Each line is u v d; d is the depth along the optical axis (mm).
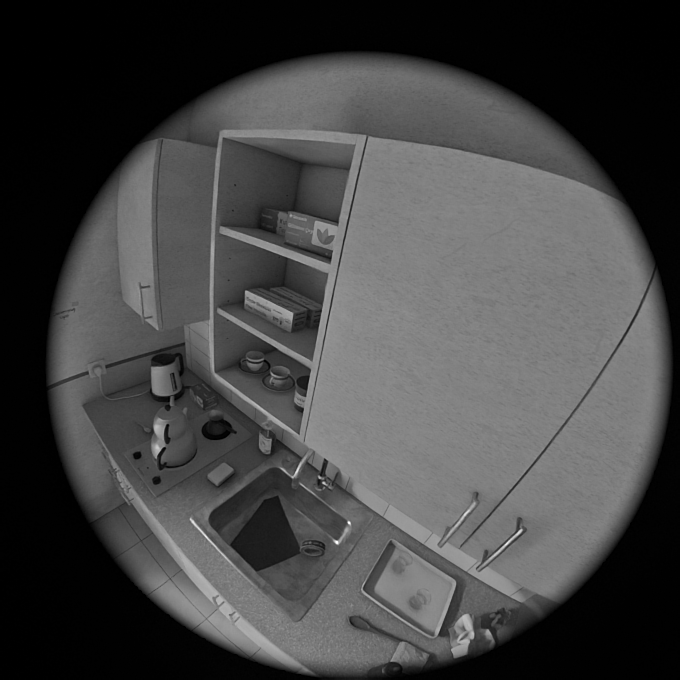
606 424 356
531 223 335
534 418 411
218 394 1532
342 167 695
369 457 626
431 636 766
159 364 1388
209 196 954
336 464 696
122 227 974
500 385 424
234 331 875
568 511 421
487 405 445
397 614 817
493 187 344
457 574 979
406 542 1059
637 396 323
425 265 428
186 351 1604
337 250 501
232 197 659
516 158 545
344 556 955
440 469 534
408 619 807
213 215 650
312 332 783
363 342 535
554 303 351
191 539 863
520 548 491
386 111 647
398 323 483
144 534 1511
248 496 1152
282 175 749
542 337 372
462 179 360
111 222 986
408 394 518
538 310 364
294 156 681
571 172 496
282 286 967
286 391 886
